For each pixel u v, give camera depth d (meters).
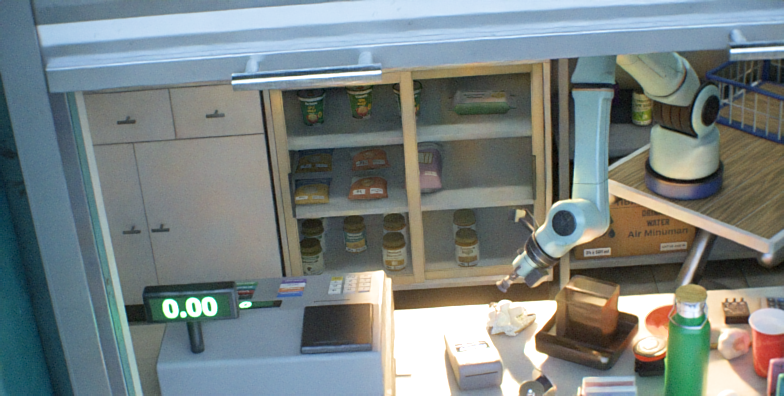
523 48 1.610
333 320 2.222
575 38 1.604
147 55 1.635
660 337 2.389
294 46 1.622
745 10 1.603
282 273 4.196
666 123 2.757
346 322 2.214
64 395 1.994
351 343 2.158
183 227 4.102
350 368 2.164
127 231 4.068
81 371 1.859
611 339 2.452
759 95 3.189
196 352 2.184
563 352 2.413
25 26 1.604
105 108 3.903
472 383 2.365
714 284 3.245
